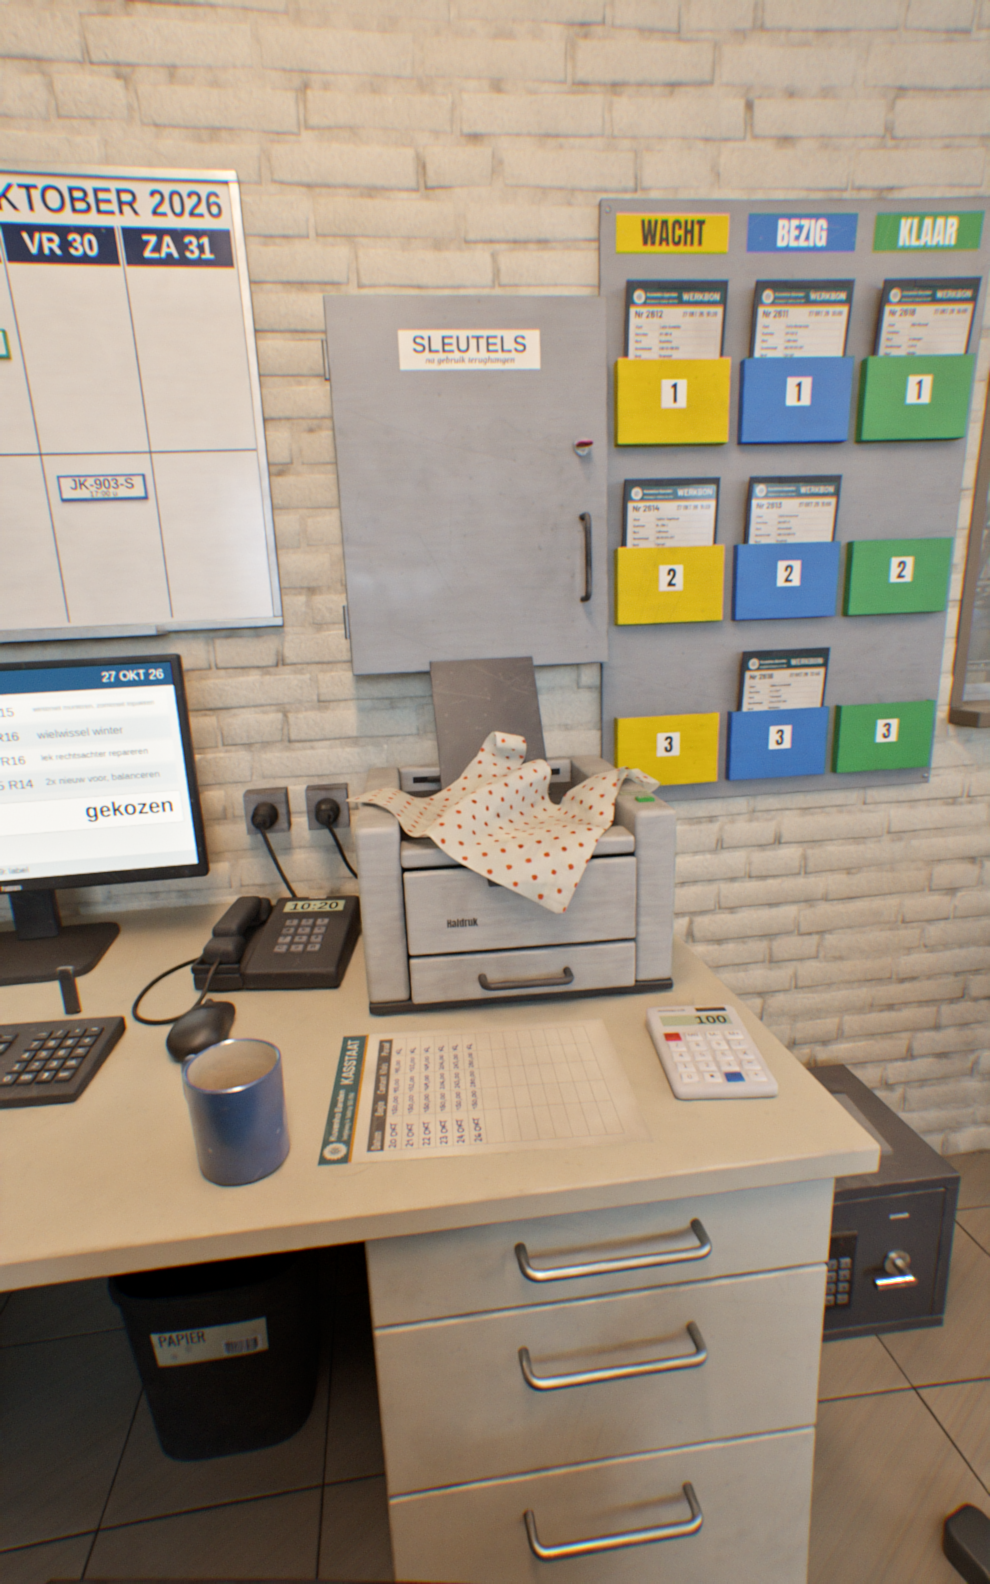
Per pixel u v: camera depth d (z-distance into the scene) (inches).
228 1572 38.74
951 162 45.72
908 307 46.02
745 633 50.63
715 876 55.27
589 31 42.00
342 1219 23.31
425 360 41.12
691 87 43.20
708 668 50.90
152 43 39.74
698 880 55.22
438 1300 25.73
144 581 45.23
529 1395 27.24
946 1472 41.72
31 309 41.25
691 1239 26.44
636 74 42.60
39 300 41.20
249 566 45.76
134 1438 45.07
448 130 42.19
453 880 33.10
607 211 43.52
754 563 48.77
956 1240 56.07
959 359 47.25
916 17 43.74
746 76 43.34
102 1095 29.96
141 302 41.78
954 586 52.18
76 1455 44.42
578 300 41.34
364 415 41.43
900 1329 49.26
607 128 43.13
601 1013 34.48
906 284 45.61
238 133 41.08
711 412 46.19
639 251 44.26
